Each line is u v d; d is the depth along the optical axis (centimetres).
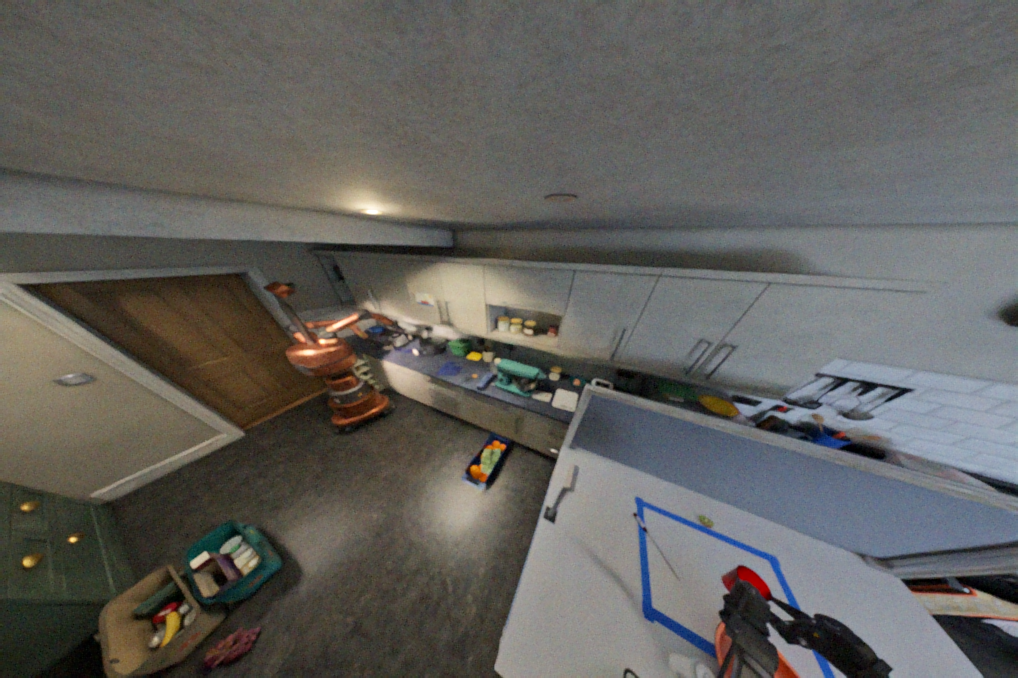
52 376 119.9
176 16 12.7
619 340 115.7
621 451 115.6
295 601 108.8
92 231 52.2
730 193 45.7
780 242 93.5
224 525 122.4
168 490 155.4
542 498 157.0
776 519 95.2
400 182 44.5
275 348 215.6
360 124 23.5
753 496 93.5
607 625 68.9
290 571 118.7
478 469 167.3
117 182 50.9
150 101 20.6
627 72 15.7
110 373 134.5
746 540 90.4
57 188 47.8
